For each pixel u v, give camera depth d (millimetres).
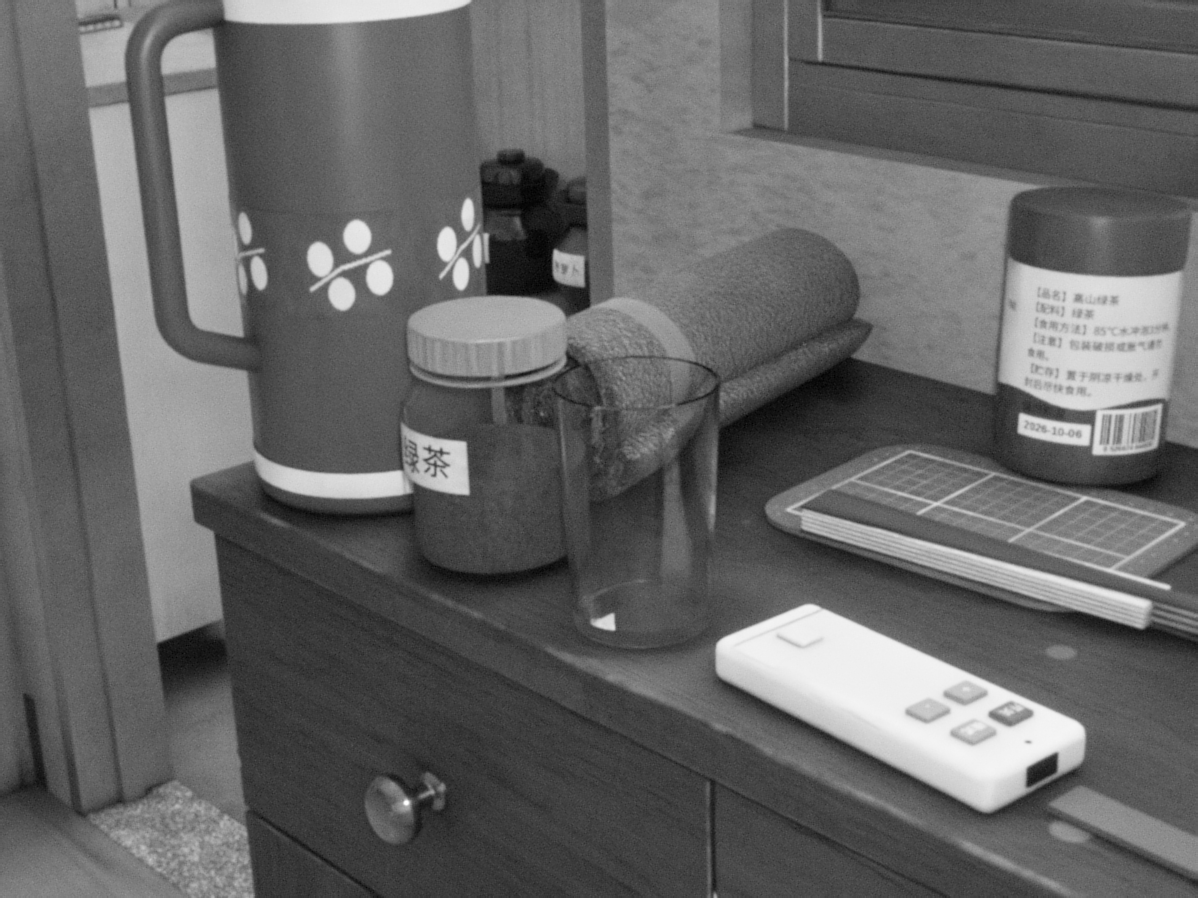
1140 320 884
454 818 879
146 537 2345
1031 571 796
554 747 805
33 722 2230
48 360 2032
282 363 894
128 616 2177
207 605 2432
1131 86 964
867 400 1049
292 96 842
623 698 747
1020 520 875
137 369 2281
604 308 942
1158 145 966
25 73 1926
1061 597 785
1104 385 891
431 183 870
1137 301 880
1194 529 859
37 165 1959
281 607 949
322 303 874
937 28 1044
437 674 858
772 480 942
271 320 890
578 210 3893
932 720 670
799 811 687
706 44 1147
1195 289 943
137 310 2262
